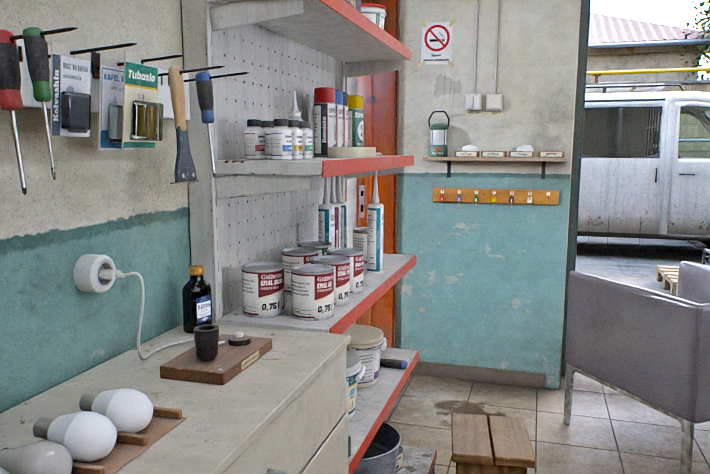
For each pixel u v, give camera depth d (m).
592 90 7.798
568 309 2.876
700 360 2.254
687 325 2.282
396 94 3.373
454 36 3.277
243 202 1.618
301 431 1.082
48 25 1.009
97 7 1.116
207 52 1.362
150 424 0.897
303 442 1.094
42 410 0.953
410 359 2.270
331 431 1.261
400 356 2.302
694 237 6.998
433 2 3.283
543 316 3.351
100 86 1.012
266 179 1.380
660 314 2.389
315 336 1.322
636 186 7.048
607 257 7.440
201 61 1.369
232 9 1.347
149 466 0.786
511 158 3.163
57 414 0.939
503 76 3.238
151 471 0.774
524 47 3.192
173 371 1.072
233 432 0.879
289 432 1.028
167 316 1.367
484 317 3.439
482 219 3.368
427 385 3.427
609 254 7.647
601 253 7.717
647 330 2.449
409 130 3.409
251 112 1.640
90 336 1.134
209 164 1.398
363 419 1.770
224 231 1.526
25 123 0.972
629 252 7.796
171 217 1.365
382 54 2.091
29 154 0.982
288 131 1.422
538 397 3.272
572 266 3.482
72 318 1.088
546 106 3.202
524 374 3.415
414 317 3.548
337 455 1.293
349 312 1.509
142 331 1.283
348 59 2.213
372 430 1.718
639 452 2.694
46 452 0.707
